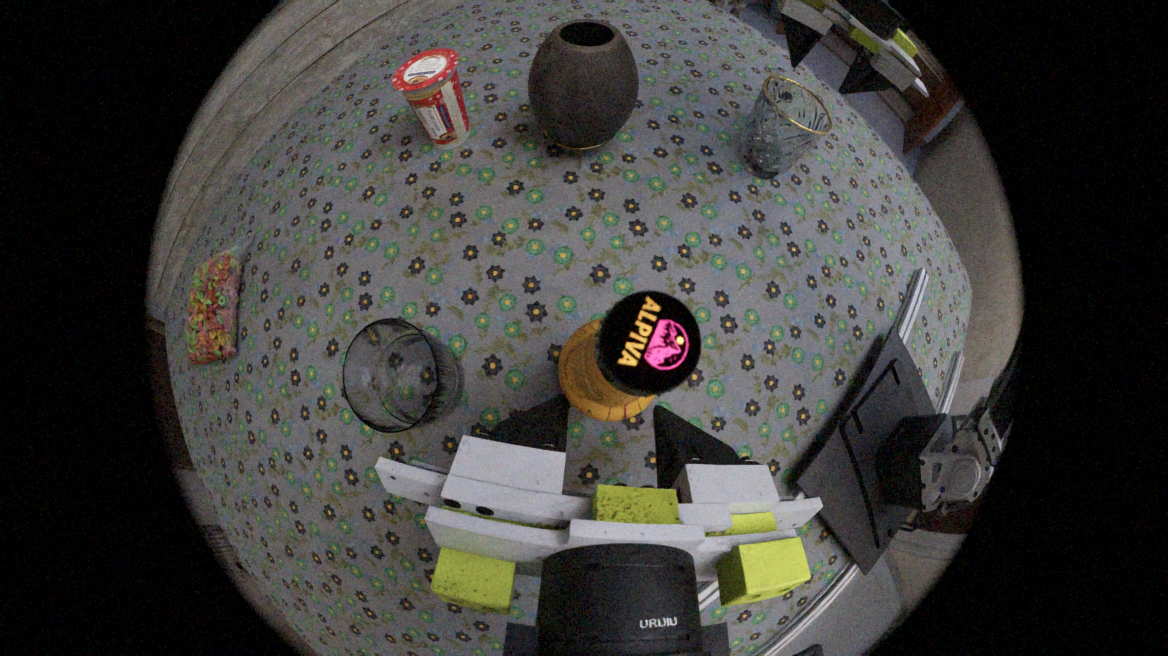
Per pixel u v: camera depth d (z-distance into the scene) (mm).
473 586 96
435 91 261
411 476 118
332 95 383
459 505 106
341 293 314
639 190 348
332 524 260
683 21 435
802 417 303
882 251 351
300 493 264
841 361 317
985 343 341
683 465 136
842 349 320
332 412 288
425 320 312
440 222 334
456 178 346
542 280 324
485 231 333
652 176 353
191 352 239
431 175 346
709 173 357
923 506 179
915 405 271
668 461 156
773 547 95
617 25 421
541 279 324
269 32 178
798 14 149
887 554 918
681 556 94
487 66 389
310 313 308
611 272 327
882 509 245
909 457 208
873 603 889
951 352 325
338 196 340
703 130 372
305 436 280
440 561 102
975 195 569
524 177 347
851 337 323
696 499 119
